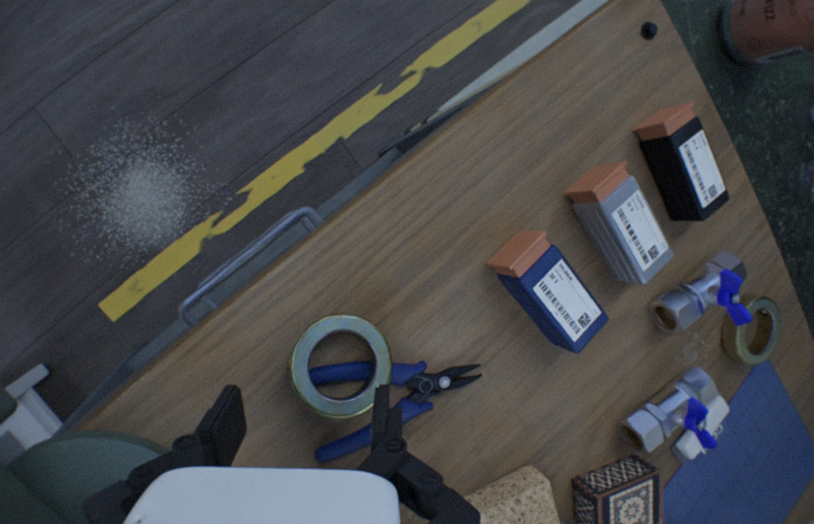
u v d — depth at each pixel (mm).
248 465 302
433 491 191
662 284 385
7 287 917
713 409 400
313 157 1073
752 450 437
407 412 320
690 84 376
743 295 411
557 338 333
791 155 447
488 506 328
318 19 1047
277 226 381
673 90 371
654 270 338
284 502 166
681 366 400
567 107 344
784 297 433
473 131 325
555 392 364
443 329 332
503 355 348
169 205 997
